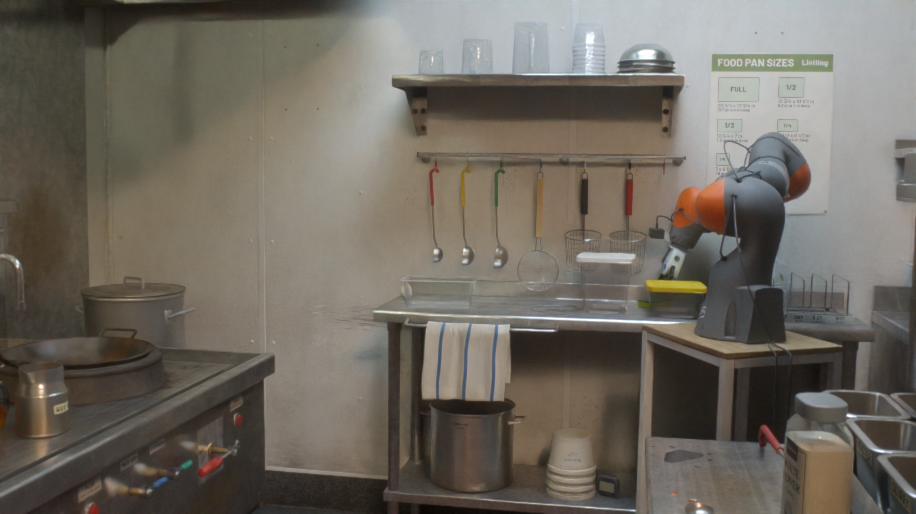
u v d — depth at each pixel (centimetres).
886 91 313.1
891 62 312.0
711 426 334.8
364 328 356.2
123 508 204.8
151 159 366.5
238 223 362.0
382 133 347.8
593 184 334.9
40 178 327.2
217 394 243.1
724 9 320.8
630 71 306.0
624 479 330.0
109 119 368.1
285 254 359.5
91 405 232.4
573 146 334.7
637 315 302.5
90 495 191.4
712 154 325.8
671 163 329.0
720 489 136.4
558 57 333.1
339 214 353.9
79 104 349.4
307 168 354.6
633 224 333.5
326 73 349.8
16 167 313.6
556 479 310.0
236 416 263.9
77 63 347.1
